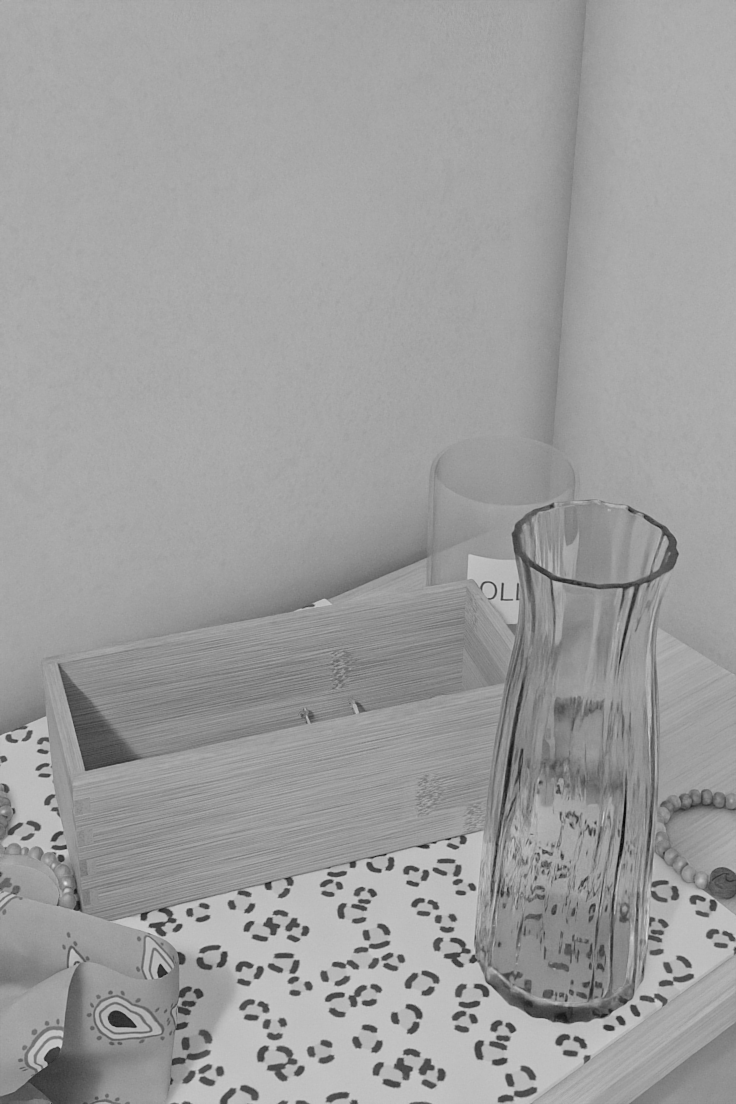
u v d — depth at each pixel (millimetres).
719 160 876
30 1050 583
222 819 701
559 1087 633
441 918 711
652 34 891
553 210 974
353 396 919
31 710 848
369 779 722
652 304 948
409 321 927
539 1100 627
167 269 799
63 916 639
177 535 870
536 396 1030
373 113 850
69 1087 618
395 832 742
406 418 956
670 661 902
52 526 811
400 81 854
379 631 803
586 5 926
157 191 777
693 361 933
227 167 800
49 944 639
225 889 720
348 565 971
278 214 833
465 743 733
